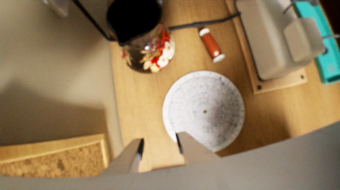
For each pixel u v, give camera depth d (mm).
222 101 334
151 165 328
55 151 132
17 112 114
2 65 104
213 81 341
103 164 224
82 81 237
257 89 324
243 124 328
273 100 330
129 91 354
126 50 279
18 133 110
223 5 370
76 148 171
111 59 387
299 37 203
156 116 342
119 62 365
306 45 195
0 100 99
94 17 317
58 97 175
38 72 148
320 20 344
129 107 349
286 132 317
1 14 103
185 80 346
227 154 321
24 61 130
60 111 174
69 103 195
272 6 252
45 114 149
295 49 218
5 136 97
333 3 1179
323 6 1181
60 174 134
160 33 265
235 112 328
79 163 169
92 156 201
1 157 78
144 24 327
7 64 109
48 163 124
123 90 355
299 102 324
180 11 374
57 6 169
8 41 111
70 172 150
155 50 274
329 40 333
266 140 319
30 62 138
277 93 331
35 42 147
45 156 122
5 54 108
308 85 328
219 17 366
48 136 146
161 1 371
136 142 134
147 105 347
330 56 330
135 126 342
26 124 121
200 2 375
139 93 352
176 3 378
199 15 370
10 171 84
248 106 332
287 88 331
